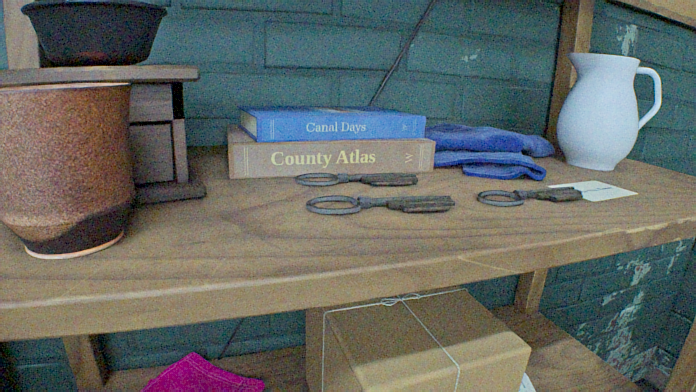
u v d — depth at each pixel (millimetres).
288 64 551
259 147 372
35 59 409
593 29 705
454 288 524
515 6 637
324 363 480
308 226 265
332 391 452
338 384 424
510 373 405
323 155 393
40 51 412
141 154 291
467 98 662
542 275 796
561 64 680
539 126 733
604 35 718
